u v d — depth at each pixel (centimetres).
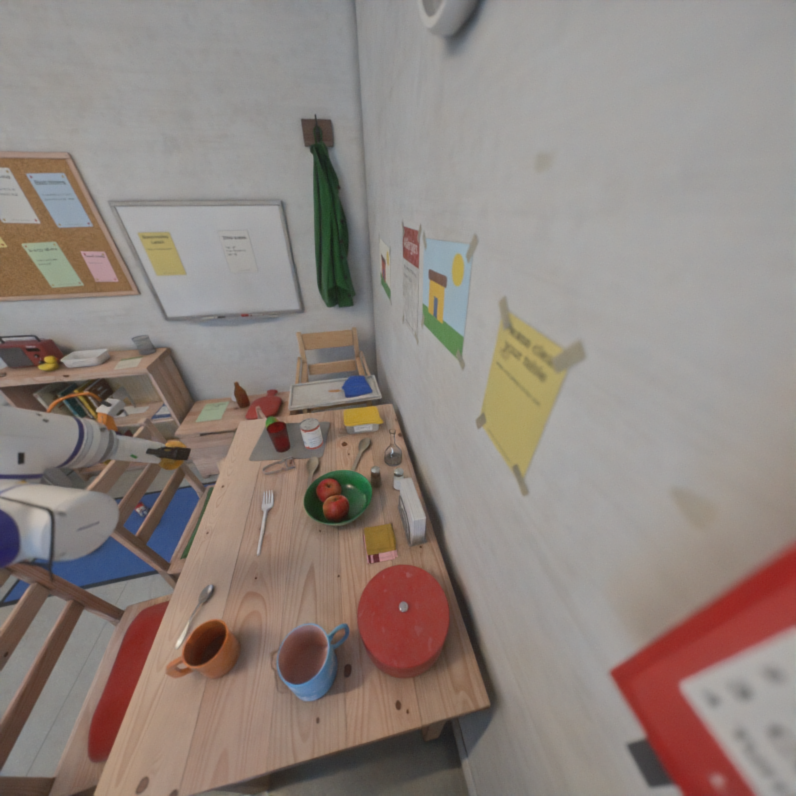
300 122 141.4
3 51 114.2
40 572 78.5
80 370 160.3
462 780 96.4
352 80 136.9
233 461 114.1
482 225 43.9
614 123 22.6
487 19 36.5
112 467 96.6
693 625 17.0
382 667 60.5
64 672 119.1
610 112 22.8
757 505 17.2
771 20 14.4
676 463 21.2
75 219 144.5
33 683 71.3
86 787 68.6
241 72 129.0
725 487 18.6
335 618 70.9
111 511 47.9
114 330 176.6
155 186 144.3
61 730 106.0
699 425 19.5
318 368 197.1
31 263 150.8
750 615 14.3
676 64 18.3
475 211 45.5
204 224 155.4
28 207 139.0
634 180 21.7
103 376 160.6
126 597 141.6
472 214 46.5
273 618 71.0
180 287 169.6
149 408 196.7
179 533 168.5
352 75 136.0
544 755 45.5
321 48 129.5
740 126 15.9
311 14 123.7
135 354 176.9
